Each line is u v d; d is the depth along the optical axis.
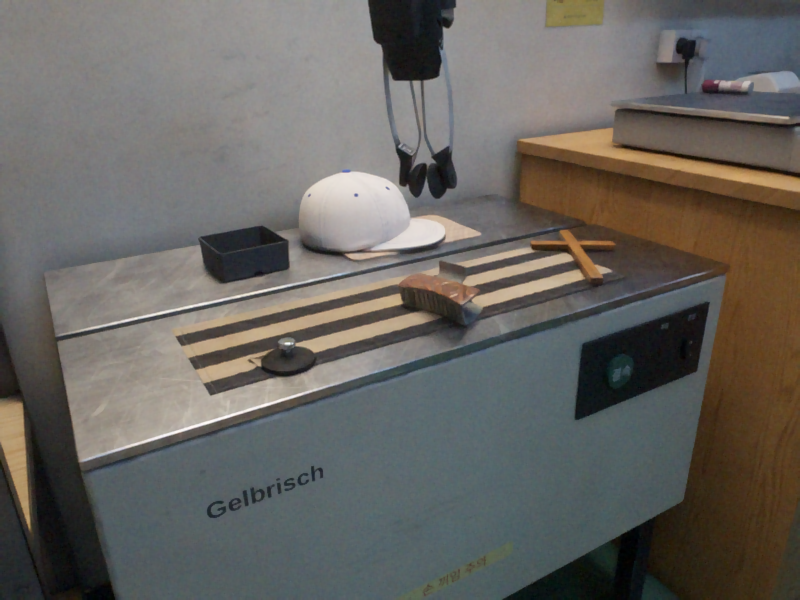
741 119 1.032
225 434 0.608
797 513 1.040
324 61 1.146
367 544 0.756
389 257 1.021
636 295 0.860
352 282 0.922
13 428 0.951
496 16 1.295
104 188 1.032
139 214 1.073
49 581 1.210
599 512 0.995
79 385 0.665
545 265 0.964
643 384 0.932
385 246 1.038
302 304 0.849
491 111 1.366
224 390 0.646
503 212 1.257
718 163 1.103
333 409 0.664
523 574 0.945
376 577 0.783
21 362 1.056
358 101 1.205
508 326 0.771
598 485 0.968
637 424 0.967
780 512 1.058
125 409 0.619
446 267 0.816
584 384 0.860
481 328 0.768
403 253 1.038
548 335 0.796
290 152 1.170
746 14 1.675
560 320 0.798
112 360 0.715
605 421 0.921
